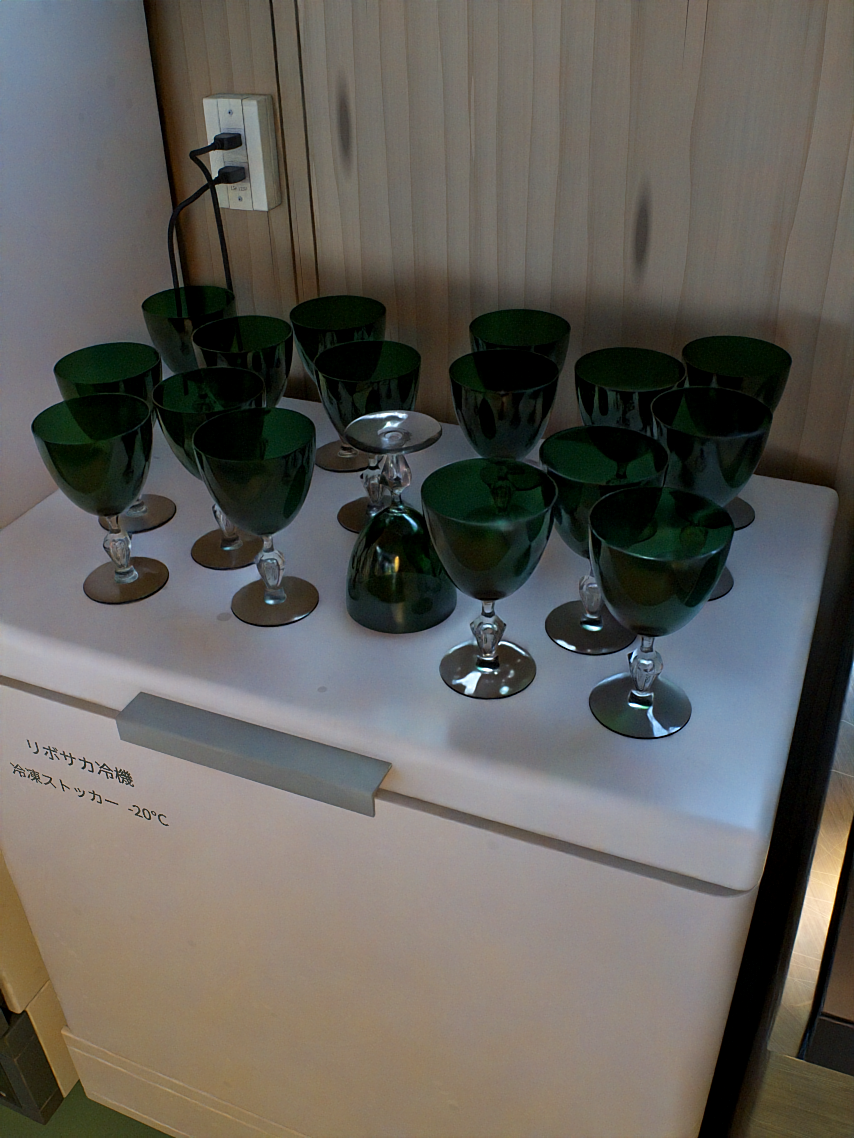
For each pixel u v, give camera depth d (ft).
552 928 2.649
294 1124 3.832
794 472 3.803
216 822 2.980
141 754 2.949
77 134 3.479
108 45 3.521
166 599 3.010
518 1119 3.203
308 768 2.525
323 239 4.050
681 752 2.450
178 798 2.992
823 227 3.330
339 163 3.859
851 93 3.098
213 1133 4.171
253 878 3.058
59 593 3.047
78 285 3.640
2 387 3.408
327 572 3.105
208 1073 3.885
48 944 3.836
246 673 2.727
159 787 3.000
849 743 2.906
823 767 3.212
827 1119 3.006
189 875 3.188
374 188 3.858
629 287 3.684
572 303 3.797
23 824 3.431
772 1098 3.051
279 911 3.098
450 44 3.480
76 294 3.640
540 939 2.691
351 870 2.849
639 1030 2.734
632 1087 2.883
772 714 2.549
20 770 3.257
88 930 3.647
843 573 3.935
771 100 3.195
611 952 2.610
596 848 2.422
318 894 2.971
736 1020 4.920
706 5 3.125
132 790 3.064
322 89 3.733
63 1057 4.472
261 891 3.078
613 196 3.539
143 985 3.706
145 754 2.941
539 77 3.427
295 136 3.869
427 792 2.540
